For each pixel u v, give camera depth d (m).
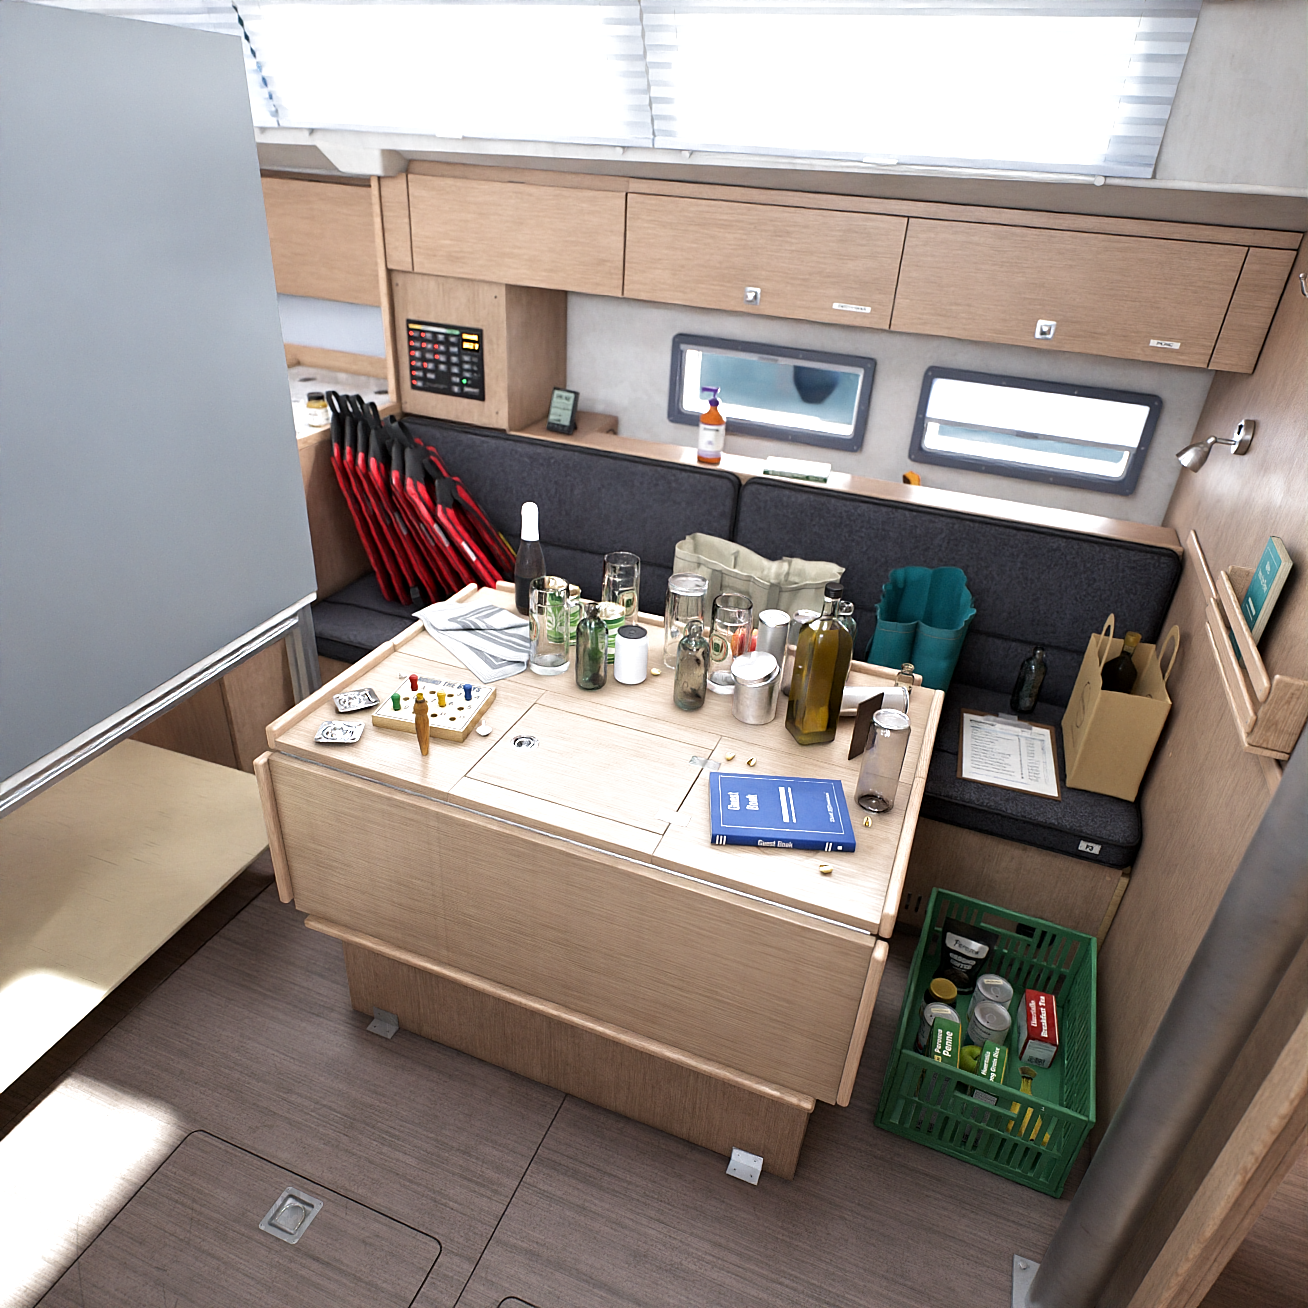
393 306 2.703
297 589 1.905
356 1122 1.777
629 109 2.030
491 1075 1.881
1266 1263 1.646
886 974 2.173
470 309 2.620
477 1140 1.759
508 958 1.622
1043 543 2.286
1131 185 1.775
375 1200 1.651
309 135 2.418
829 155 1.924
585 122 2.090
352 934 1.744
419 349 2.733
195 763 2.335
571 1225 1.633
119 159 1.324
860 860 1.433
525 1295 1.531
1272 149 1.650
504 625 2.010
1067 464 2.692
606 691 1.823
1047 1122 1.652
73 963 1.774
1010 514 2.419
